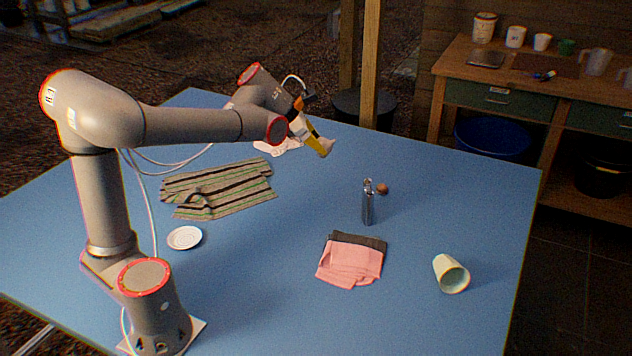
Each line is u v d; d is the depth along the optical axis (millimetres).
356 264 1367
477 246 1453
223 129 1042
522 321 2230
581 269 2496
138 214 1588
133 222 1555
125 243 1112
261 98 1252
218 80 4495
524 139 2864
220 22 5917
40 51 5130
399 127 3741
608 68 2428
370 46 2127
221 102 2260
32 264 1404
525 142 2850
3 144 3564
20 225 1547
